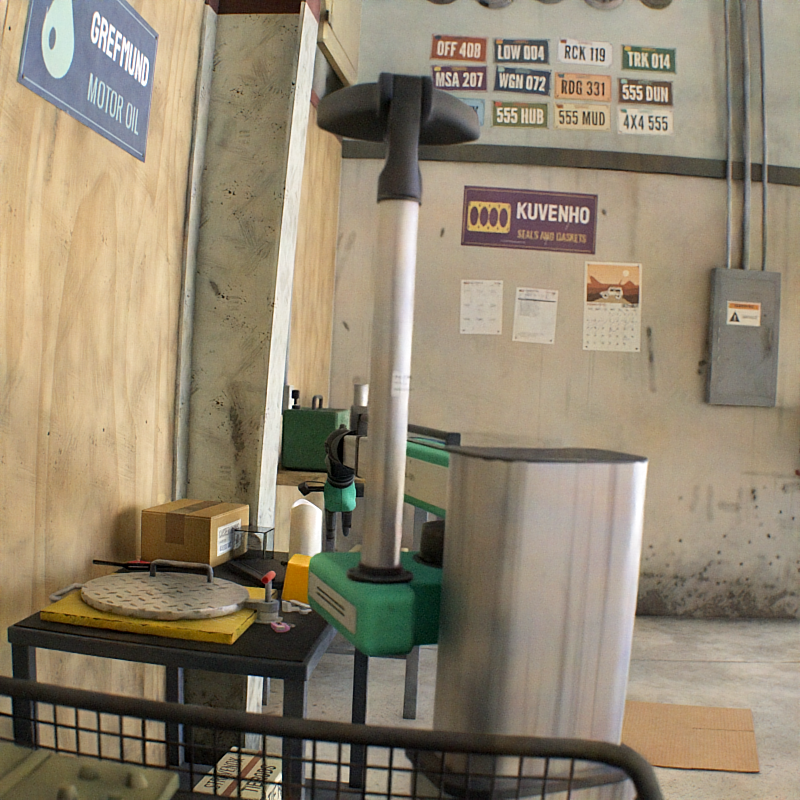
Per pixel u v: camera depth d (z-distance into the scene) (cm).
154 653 158.9
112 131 211.5
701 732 331.5
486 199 512.8
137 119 225.9
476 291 515.0
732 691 380.3
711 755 308.6
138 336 240.0
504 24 508.0
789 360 498.8
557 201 509.0
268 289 277.4
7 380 172.4
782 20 491.4
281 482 345.5
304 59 271.2
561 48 505.1
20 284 175.0
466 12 509.9
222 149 277.5
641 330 506.8
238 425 279.5
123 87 214.9
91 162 202.4
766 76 493.8
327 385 519.1
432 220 516.3
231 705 282.7
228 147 277.3
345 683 382.5
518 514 115.5
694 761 303.9
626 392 508.7
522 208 511.0
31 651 163.4
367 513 131.2
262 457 269.7
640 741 324.0
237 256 278.0
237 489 280.2
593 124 504.9
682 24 497.7
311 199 446.3
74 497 205.5
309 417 354.9
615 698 121.9
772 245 497.7
